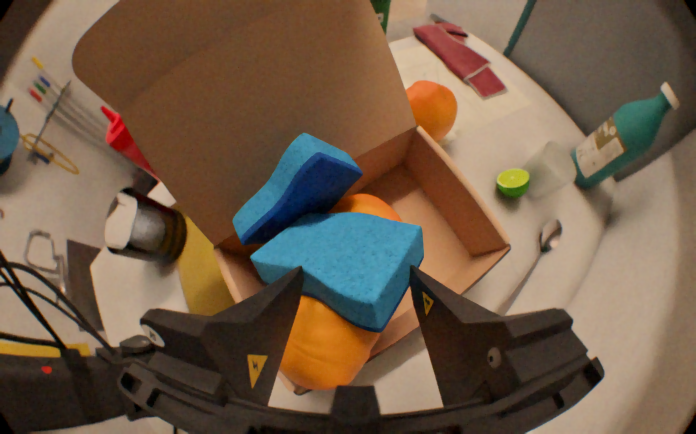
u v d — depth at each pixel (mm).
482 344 53
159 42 88
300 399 218
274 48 141
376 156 235
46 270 299
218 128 154
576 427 66
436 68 364
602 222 256
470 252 256
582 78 246
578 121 319
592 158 224
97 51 54
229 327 57
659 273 79
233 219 174
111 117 141
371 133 207
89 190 780
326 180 160
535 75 356
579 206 269
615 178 282
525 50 331
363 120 199
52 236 408
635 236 157
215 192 174
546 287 239
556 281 239
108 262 281
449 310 74
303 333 125
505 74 365
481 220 204
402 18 1897
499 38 1444
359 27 155
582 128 318
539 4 210
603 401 62
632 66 110
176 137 141
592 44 170
